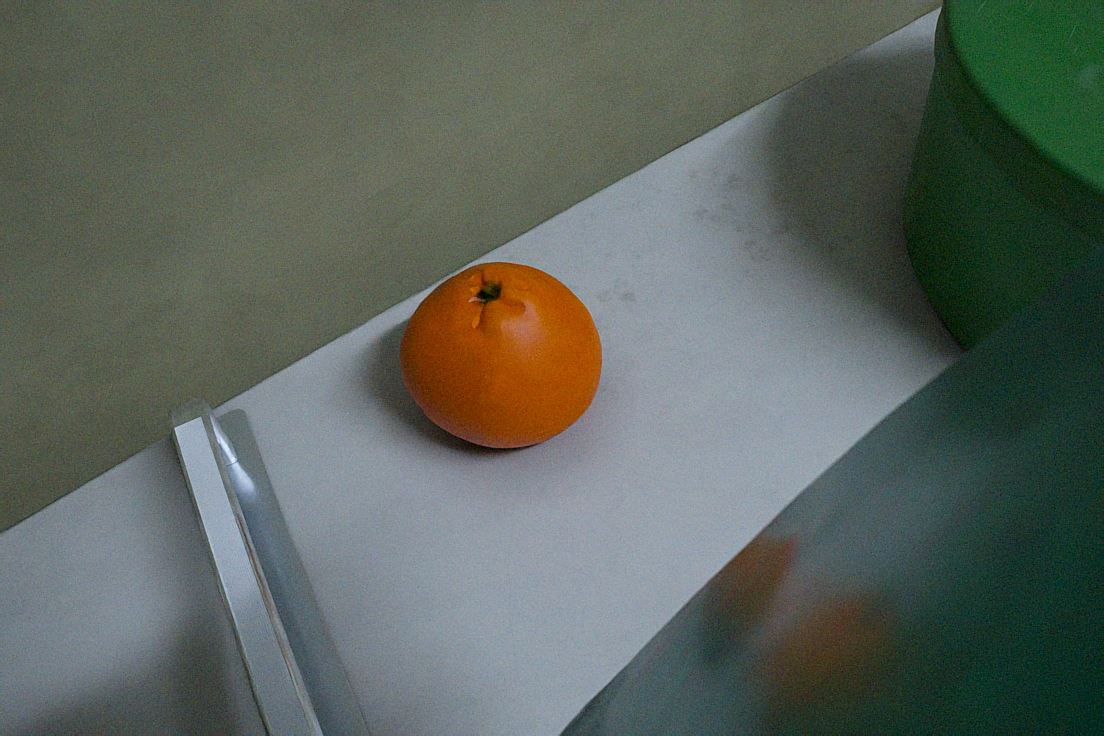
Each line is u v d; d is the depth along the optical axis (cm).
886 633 5.6
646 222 36.2
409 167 33.7
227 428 31.7
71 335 29.4
